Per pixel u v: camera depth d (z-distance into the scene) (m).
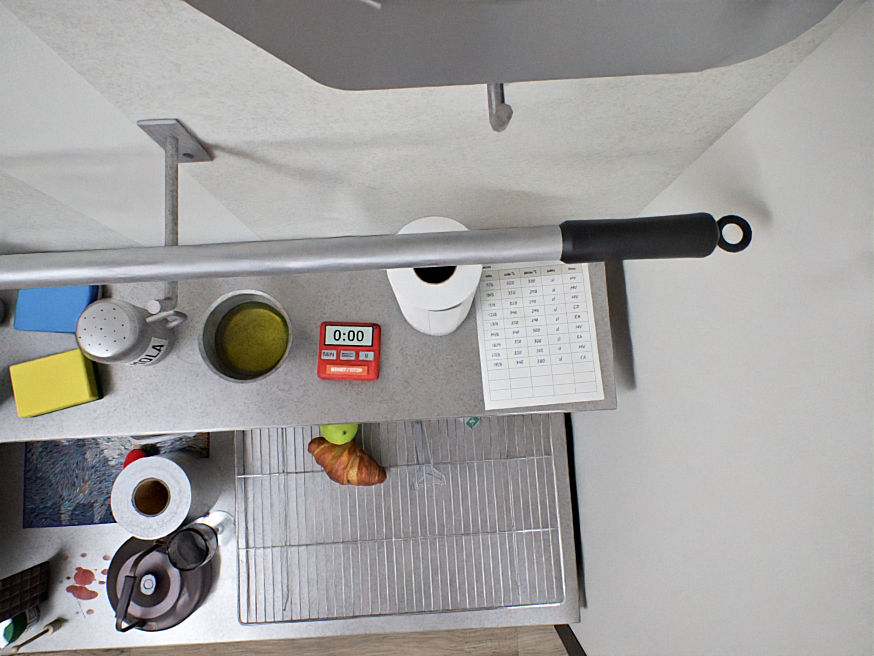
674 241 0.404
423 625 1.061
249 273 0.412
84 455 1.100
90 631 1.062
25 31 0.322
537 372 0.717
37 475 1.096
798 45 0.376
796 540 0.429
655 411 0.693
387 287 0.733
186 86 0.385
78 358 0.695
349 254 0.405
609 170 0.570
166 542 1.034
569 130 0.479
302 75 0.379
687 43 0.309
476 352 0.722
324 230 0.715
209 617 1.064
